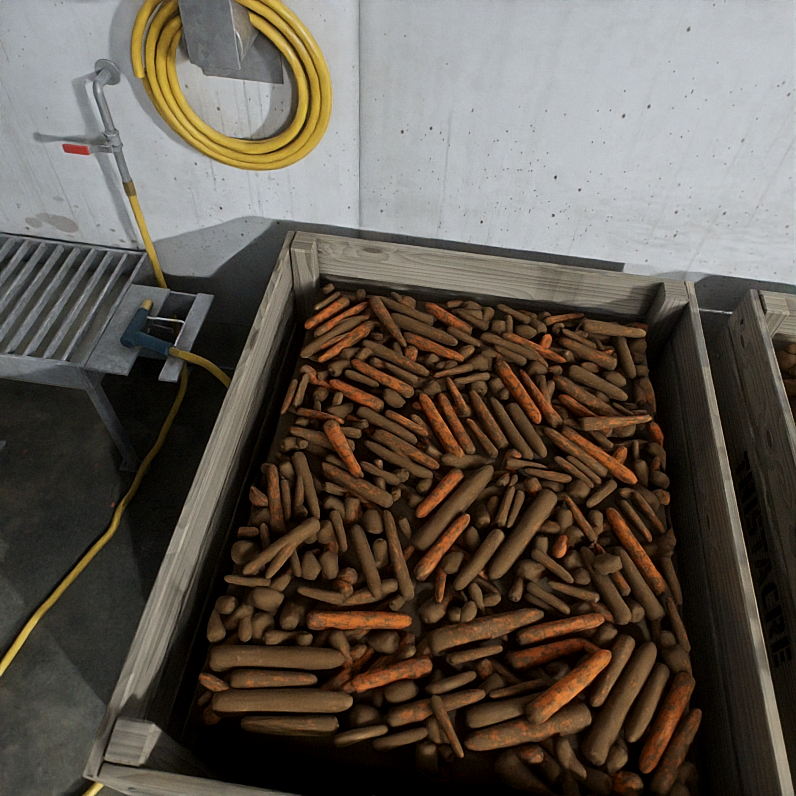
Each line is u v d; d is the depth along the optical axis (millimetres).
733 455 1522
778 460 1328
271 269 1902
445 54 1351
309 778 1370
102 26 1406
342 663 1073
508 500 1256
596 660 1059
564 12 1257
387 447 1348
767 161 1435
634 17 1247
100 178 1728
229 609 1115
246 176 1658
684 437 1446
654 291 1586
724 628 1147
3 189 1805
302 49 1311
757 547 1362
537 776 1004
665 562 1197
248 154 1530
